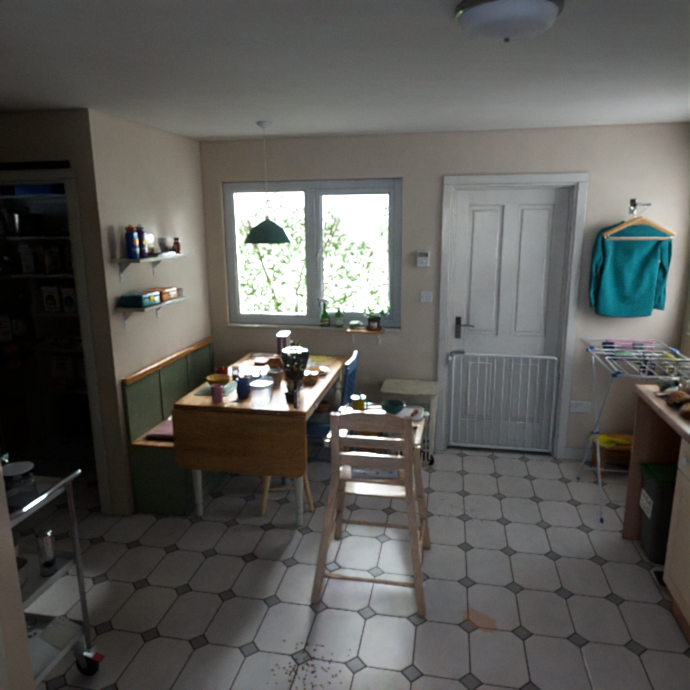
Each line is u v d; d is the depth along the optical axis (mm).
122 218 3290
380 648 2379
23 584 2021
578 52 2044
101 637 2459
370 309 4145
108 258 3169
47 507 3583
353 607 2632
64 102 2807
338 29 1768
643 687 2168
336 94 2692
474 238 4086
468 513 3456
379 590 2750
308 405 3195
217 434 3200
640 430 3015
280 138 4117
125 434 3396
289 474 3164
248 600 2688
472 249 4107
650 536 2928
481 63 2177
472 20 1554
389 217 4145
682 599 2356
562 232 3955
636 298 3800
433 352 4238
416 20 1695
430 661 2306
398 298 4247
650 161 3677
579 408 4105
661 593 2709
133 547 3137
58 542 3191
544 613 2578
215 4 1553
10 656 1679
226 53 2010
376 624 2520
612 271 3816
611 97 2826
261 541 3179
